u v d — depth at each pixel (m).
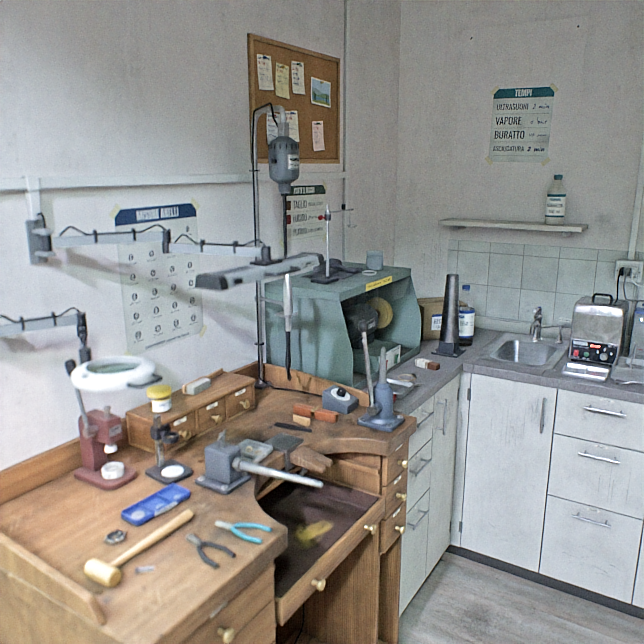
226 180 1.861
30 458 1.406
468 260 2.790
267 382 2.077
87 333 1.380
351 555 1.839
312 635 2.004
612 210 2.434
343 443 1.684
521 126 2.550
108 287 1.558
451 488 2.443
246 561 1.157
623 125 2.350
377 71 2.606
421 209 2.868
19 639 1.179
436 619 2.240
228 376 1.883
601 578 2.221
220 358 1.973
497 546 2.421
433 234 2.862
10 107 1.282
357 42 2.435
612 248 2.464
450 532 2.520
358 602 1.864
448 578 2.462
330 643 1.967
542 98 2.483
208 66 1.754
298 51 2.086
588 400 2.109
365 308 2.228
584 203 2.484
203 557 1.156
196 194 1.782
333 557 1.487
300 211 2.250
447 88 2.681
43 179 1.350
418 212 2.879
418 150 2.813
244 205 1.974
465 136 2.684
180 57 1.660
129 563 1.152
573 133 2.450
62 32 1.359
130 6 1.502
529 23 2.450
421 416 2.043
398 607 1.996
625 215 2.413
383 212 2.833
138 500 1.369
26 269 1.361
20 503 1.357
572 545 2.253
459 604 2.316
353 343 2.193
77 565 1.146
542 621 2.229
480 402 2.327
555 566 2.307
